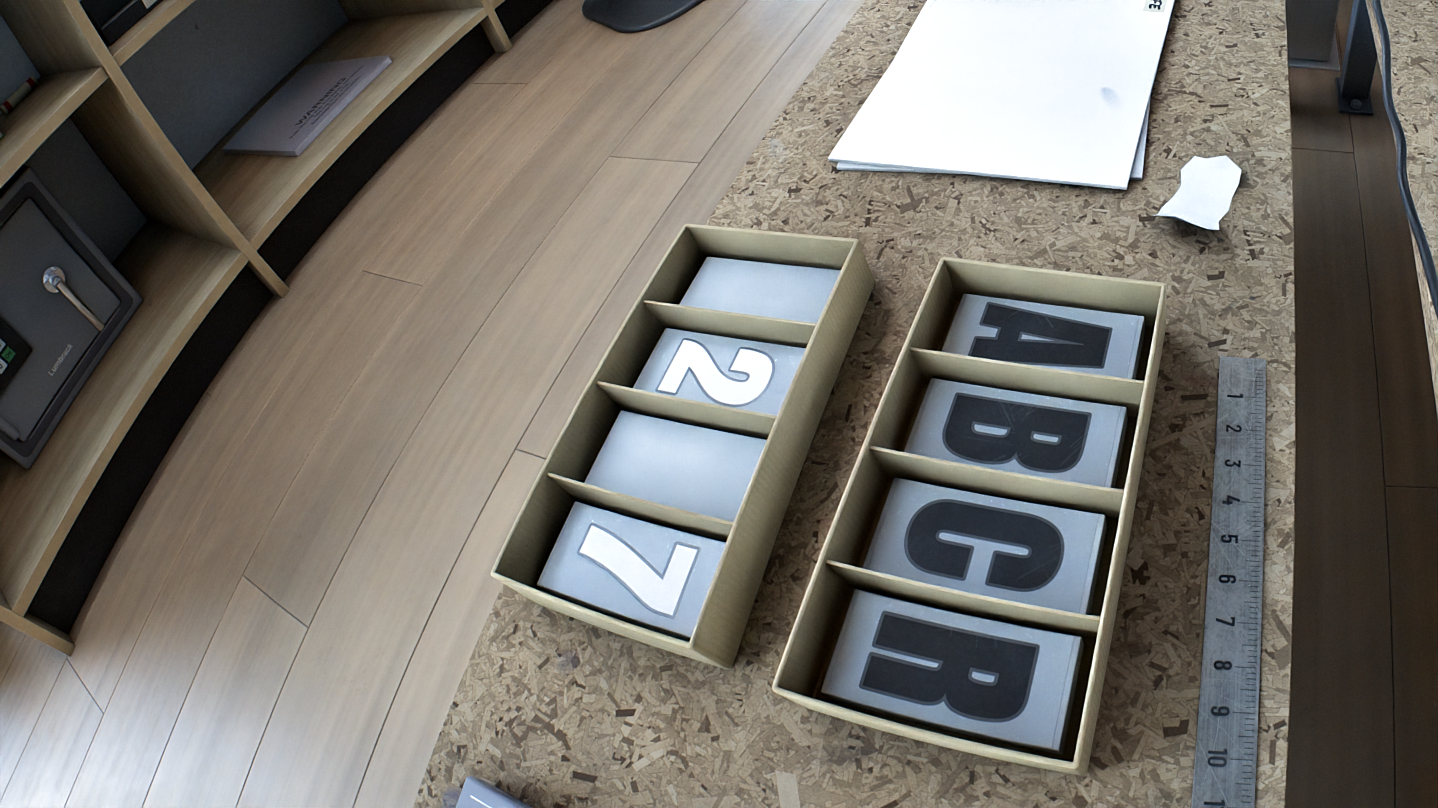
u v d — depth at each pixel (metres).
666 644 0.340
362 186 0.953
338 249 0.849
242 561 0.488
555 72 1.170
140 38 0.499
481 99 1.122
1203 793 0.328
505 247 0.861
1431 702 0.518
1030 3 0.857
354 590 0.506
